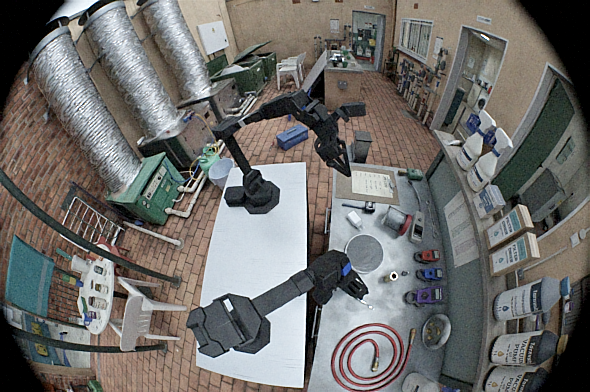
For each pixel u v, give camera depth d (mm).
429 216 680
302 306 606
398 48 2743
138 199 1442
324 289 338
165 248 1711
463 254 458
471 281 377
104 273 796
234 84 2873
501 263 218
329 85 2360
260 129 2645
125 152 1472
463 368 221
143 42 1335
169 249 1699
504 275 229
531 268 398
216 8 2263
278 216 824
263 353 516
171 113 1993
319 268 366
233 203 882
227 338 229
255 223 818
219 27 2639
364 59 5148
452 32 842
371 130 2367
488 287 237
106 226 1680
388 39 2973
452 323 402
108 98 1264
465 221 472
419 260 569
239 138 2589
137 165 1712
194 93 2543
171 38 1490
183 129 1876
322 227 1652
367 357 435
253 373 469
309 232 1641
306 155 2185
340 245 677
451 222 569
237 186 882
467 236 450
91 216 1396
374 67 4469
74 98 525
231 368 480
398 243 643
